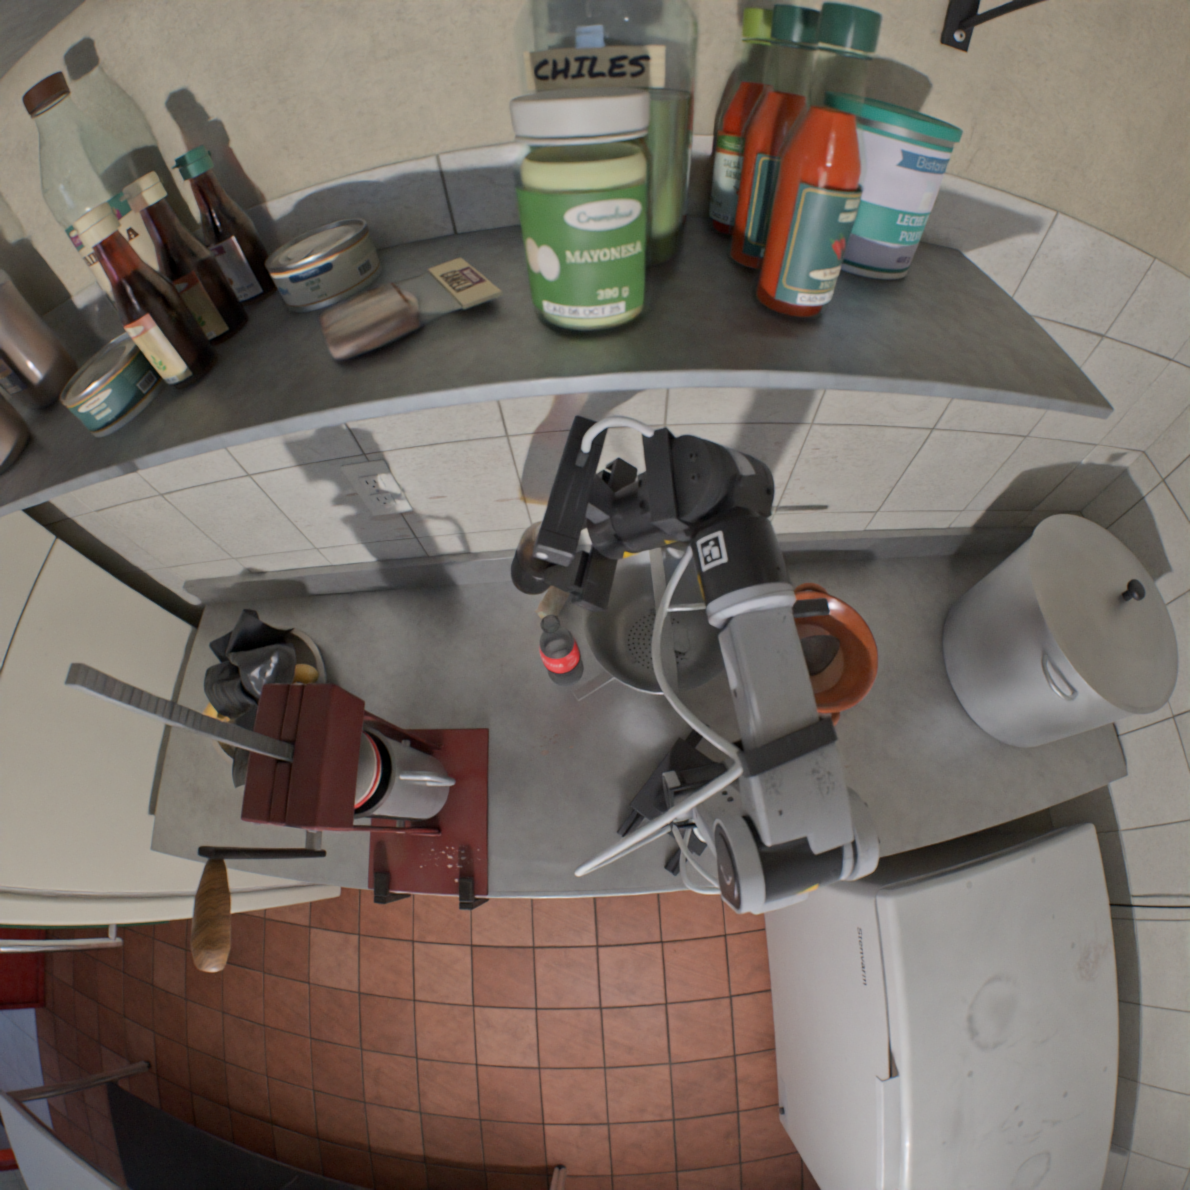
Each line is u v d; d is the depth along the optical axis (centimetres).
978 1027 46.6
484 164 28.8
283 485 59.9
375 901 57.9
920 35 17.8
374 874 59.9
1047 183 25.5
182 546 69.5
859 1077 57.5
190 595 85.6
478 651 79.4
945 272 30.0
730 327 24.0
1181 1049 27.3
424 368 23.1
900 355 23.1
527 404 52.6
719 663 60.5
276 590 83.0
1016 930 53.5
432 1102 97.9
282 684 39.2
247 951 118.3
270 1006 109.4
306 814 33.5
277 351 26.0
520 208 18.4
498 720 73.6
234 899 83.0
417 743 64.2
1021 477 65.5
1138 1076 33.2
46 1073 67.5
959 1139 36.8
